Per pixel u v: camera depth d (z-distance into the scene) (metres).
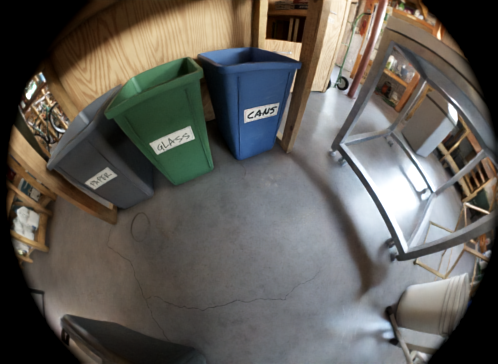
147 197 0.584
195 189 0.635
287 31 0.854
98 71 0.252
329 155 0.770
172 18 0.266
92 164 0.279
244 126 0.530
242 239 0.533
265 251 0.512
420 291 0.241
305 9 0.518
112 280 0.369
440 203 0.607
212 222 0.562
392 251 0.476
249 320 0.373
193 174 0.632
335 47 0.778
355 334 0.293
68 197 0.240
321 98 1.172
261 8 0.326
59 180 0.199
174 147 0.451
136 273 0.417
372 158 0.791
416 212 0.579
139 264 0.440
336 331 0.321
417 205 0.606
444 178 0.793
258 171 0.693
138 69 0.382
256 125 0.555
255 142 0.650
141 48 0.310
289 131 0.647
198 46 0.441
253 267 0.480
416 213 0.575
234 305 0.402
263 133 0.620
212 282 0.443
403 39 0.122
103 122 0.263
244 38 0.487
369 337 0.263
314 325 0.350
